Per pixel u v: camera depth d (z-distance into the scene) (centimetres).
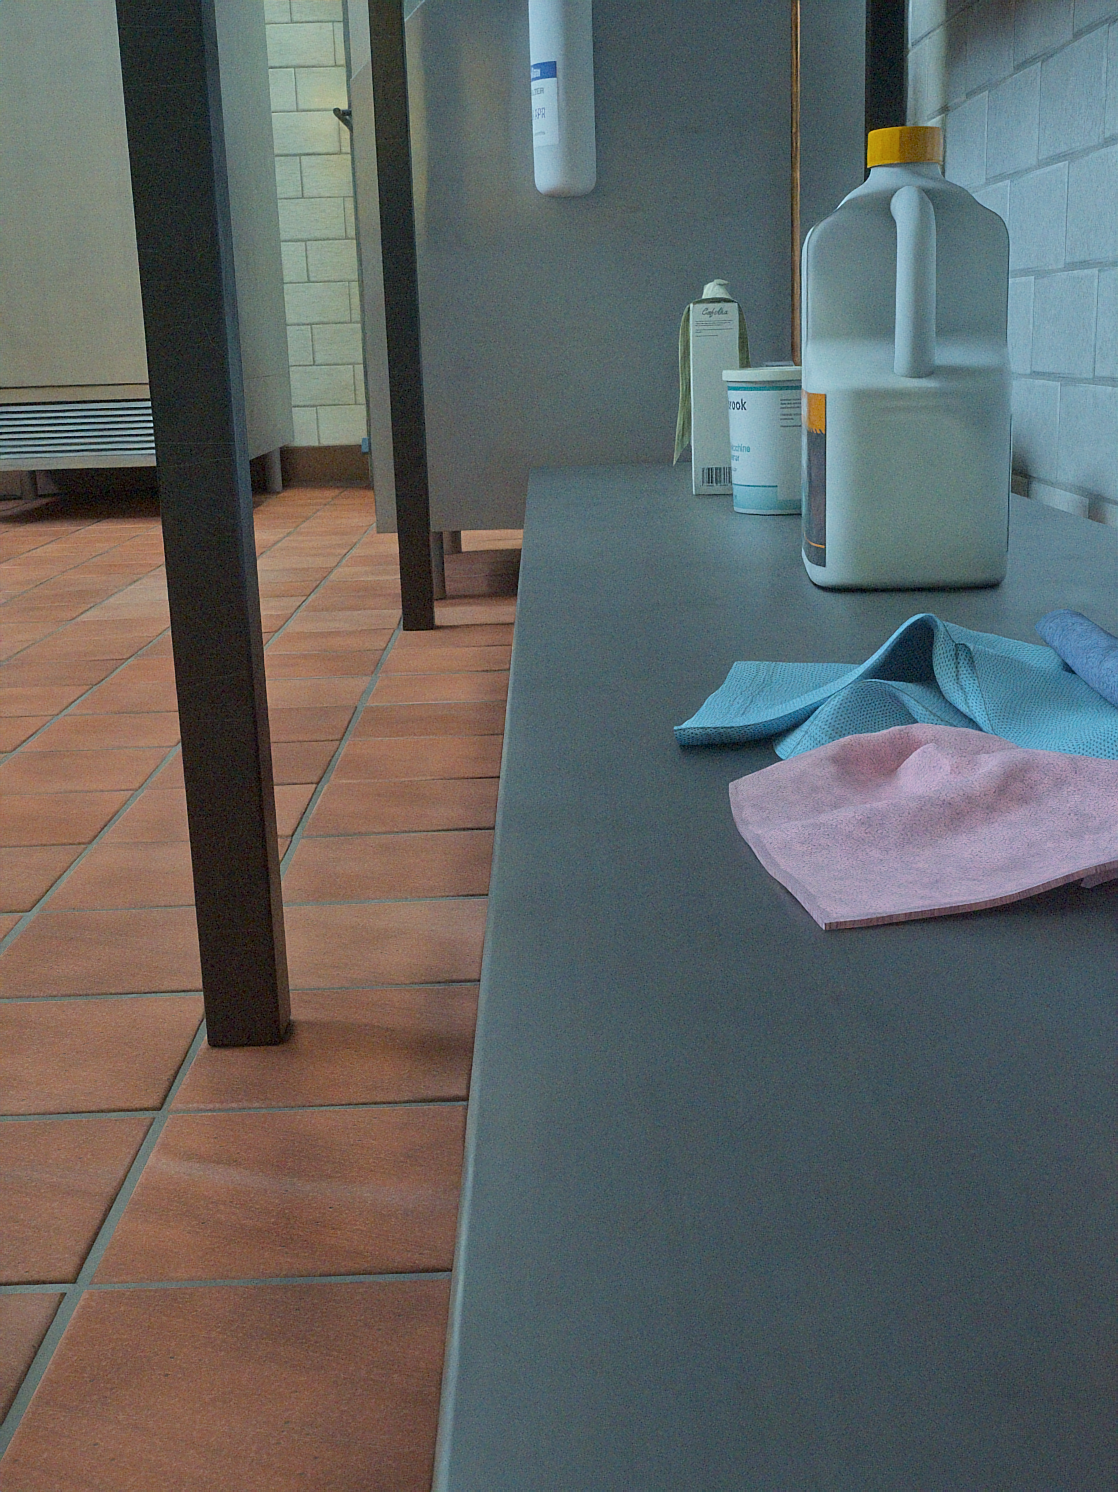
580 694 79.3
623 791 62.3
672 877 52.4
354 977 99.7
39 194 343.4
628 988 43.7
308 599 247.3
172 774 148.1
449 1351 28.4
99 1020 94.6
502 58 222.1
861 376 104.0
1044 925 47.2
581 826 58.1
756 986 43.5
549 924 48.6
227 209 82.9
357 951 104.0
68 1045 91.3
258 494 419.4
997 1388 26.8
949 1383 27.0
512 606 233.4
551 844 56.2
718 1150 34.9
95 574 281.4
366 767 148.4
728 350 167.9
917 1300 29.3
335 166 418.8
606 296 229.3
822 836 53.7
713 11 221.0
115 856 124.8
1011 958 44.8
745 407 150.2
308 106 415.4
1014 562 117.2
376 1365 61.9
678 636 93.4
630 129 224.3
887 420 103.4
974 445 103.4
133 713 174.3
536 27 212.9
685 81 223.0
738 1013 41.8
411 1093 83.9
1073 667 66.9
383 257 205.7
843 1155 34.5
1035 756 55.7
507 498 235.5
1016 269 176.0
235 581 84.2
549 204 226.4
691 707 75.8
